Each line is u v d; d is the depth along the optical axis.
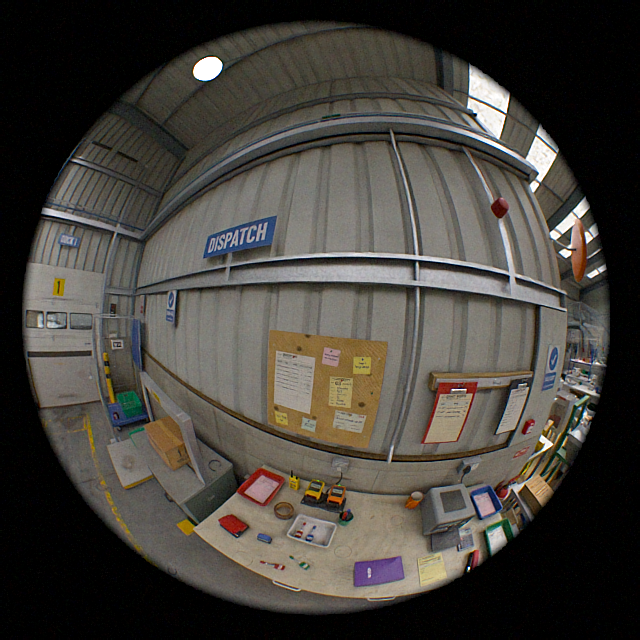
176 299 1.350
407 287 0.712
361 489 0.649
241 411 1.027
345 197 0.806
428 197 0.651
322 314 0.829
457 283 0.613
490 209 0.504
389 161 0.715
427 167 0.634
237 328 1.035
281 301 0.905
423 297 0.681
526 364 0.418
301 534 0.331
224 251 1.003
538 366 0.336
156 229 1.794
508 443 0.359
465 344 0.597
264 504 0.483
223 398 1.051
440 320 0.646
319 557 0.196
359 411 0.680
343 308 0.797
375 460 0.650
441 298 0.646
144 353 1.634
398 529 0.302
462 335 0.618
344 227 0.805
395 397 0.707
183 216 1.446
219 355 1.061
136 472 0.518
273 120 1.131
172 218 1.599
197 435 1.132
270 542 0.257
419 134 0.604
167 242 1.596
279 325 0.904
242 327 1.026
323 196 0.879
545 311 0.327
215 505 0.553
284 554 0.201
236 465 0.959
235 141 1.296
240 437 0.927
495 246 0.519
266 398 0.954
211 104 1.049
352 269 0.783
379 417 0.716
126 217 1.526
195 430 1.137
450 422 0.524
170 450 0.584
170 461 0.548
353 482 0.669
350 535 0.325
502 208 0.382
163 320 1.433
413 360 0.649
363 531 0.340
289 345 0.798
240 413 1.016
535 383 0.332
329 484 0.713
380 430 0.708
